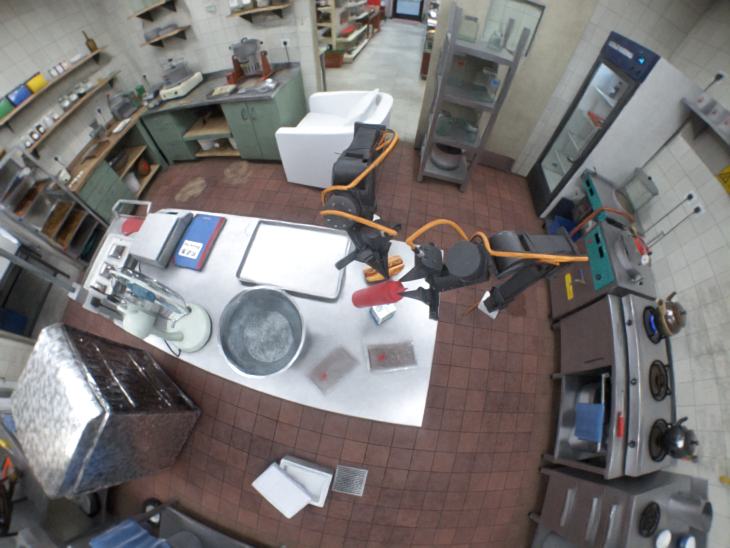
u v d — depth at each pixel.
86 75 1.158
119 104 1.586
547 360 1.636
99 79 1.271
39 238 1.214
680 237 0.888
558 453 1.175
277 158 2.275
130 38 1.283
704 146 0.621
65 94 1.045
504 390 1.558
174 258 0.938
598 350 1.130
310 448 1.398
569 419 1.273
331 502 1.237
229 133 2.002
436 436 1.442
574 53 1.088
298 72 1.847
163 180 2.380
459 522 1.151
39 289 1.717
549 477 1.233
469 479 1.296
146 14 1.077
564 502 0.857
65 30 0.740
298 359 0.812
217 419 1.430
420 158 2.469
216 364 0.787
